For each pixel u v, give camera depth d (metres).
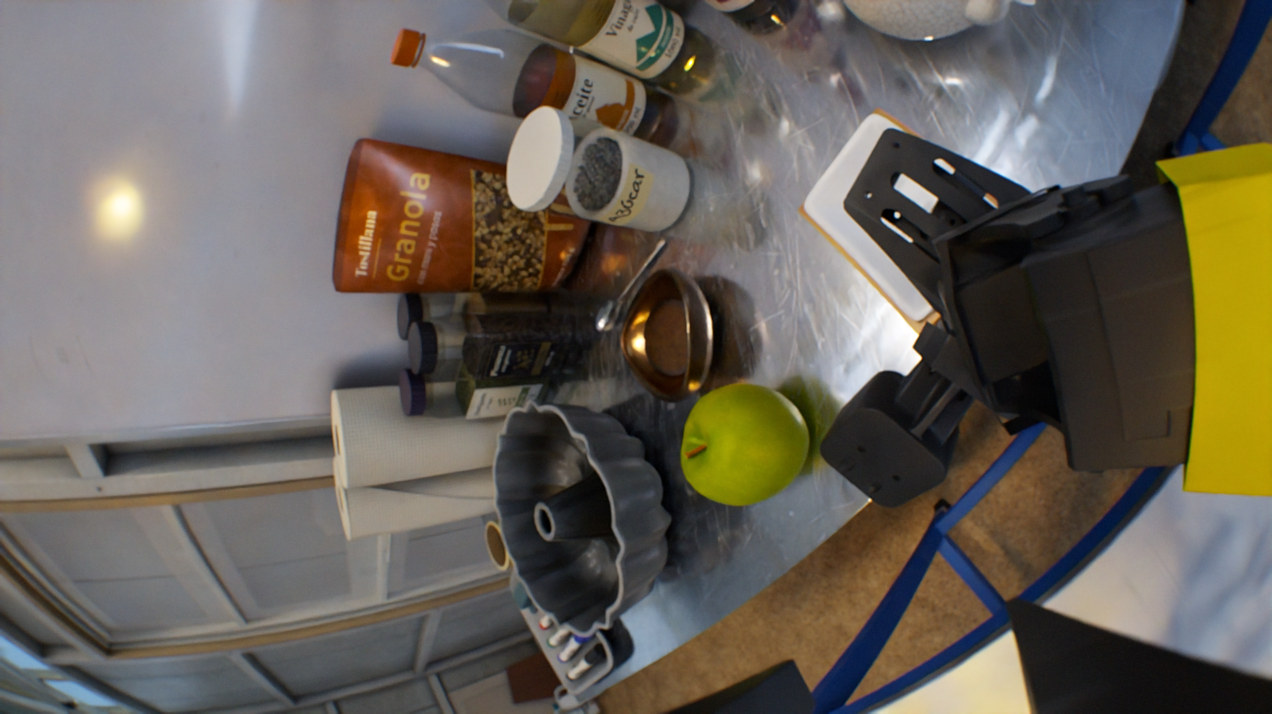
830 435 0.173
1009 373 0.094
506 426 0.520
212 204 0.317
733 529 0.396
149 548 0.577
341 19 0.281
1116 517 0.151
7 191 0.118
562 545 0.568
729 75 0.365
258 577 0.854
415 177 0.387
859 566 1.114
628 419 0.500
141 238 0.278
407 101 0.379
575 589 0.521
